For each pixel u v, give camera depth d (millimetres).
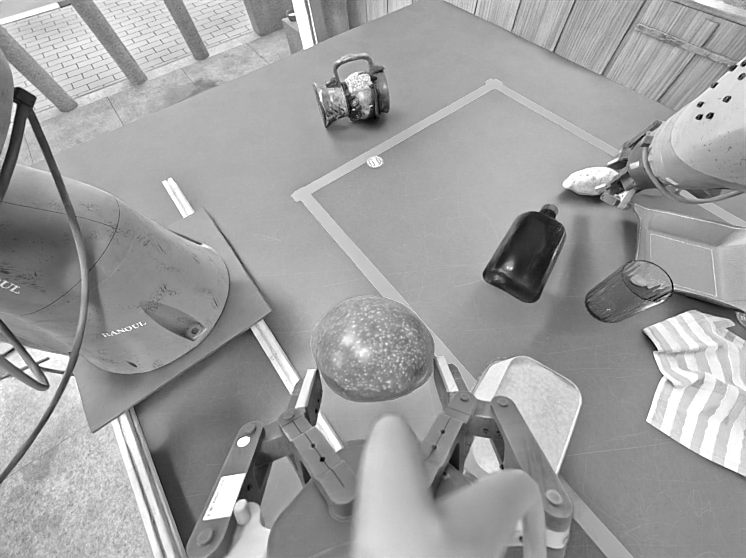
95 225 317
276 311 503
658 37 768
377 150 677
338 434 415
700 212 571
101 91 2325
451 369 187
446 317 489
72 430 1209
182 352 440
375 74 657
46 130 2113
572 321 480
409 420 421
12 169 236
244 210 608
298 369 458
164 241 403
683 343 437
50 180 316
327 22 1664
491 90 768
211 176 656
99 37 2061
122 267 340
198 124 741
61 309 317
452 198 606
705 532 355
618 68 872
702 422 405
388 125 717
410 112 737
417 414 424
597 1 826
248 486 124
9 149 234
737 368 420
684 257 522
